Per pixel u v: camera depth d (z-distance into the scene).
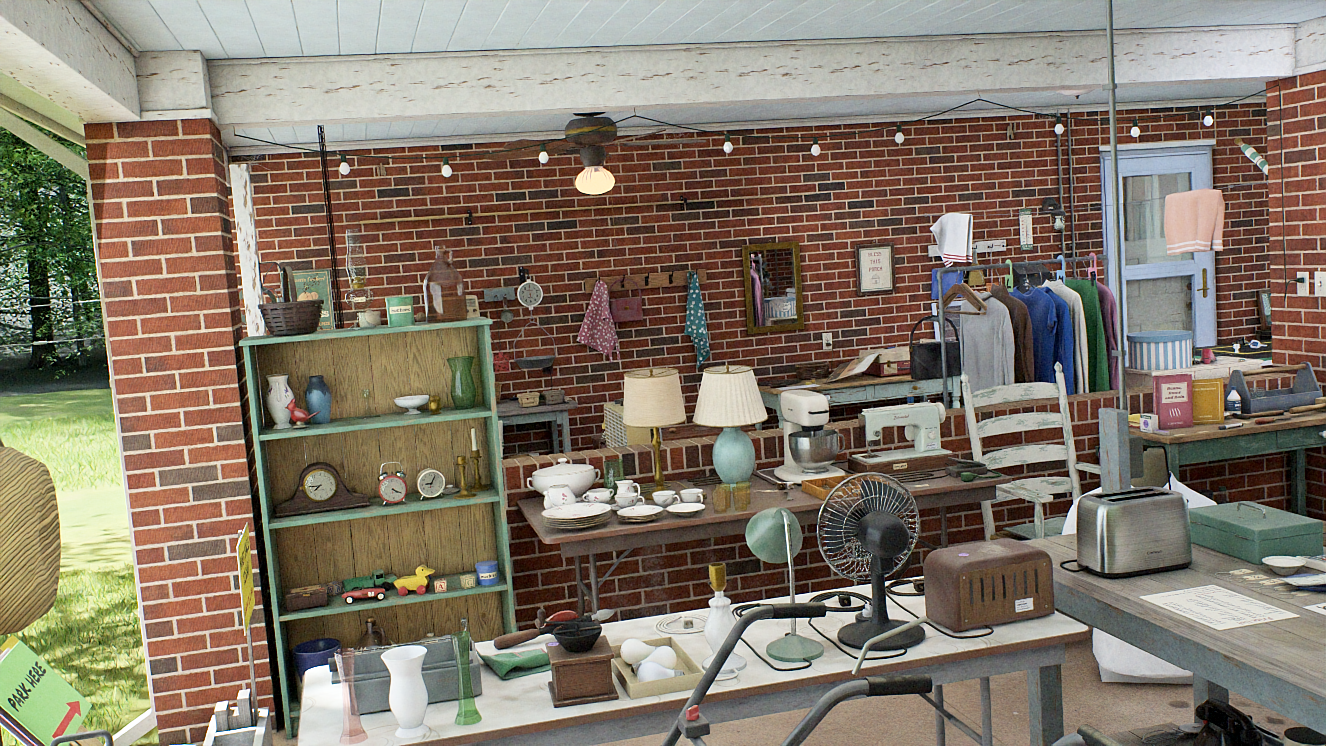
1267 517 3.204
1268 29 5.706
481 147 7.948
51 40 3.033
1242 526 3.137
